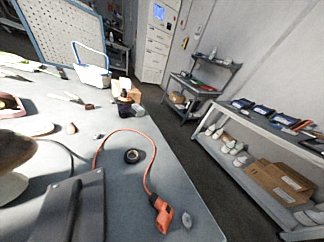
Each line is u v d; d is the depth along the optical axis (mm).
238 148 1577
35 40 1605
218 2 2130
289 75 1475
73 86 796
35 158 400
